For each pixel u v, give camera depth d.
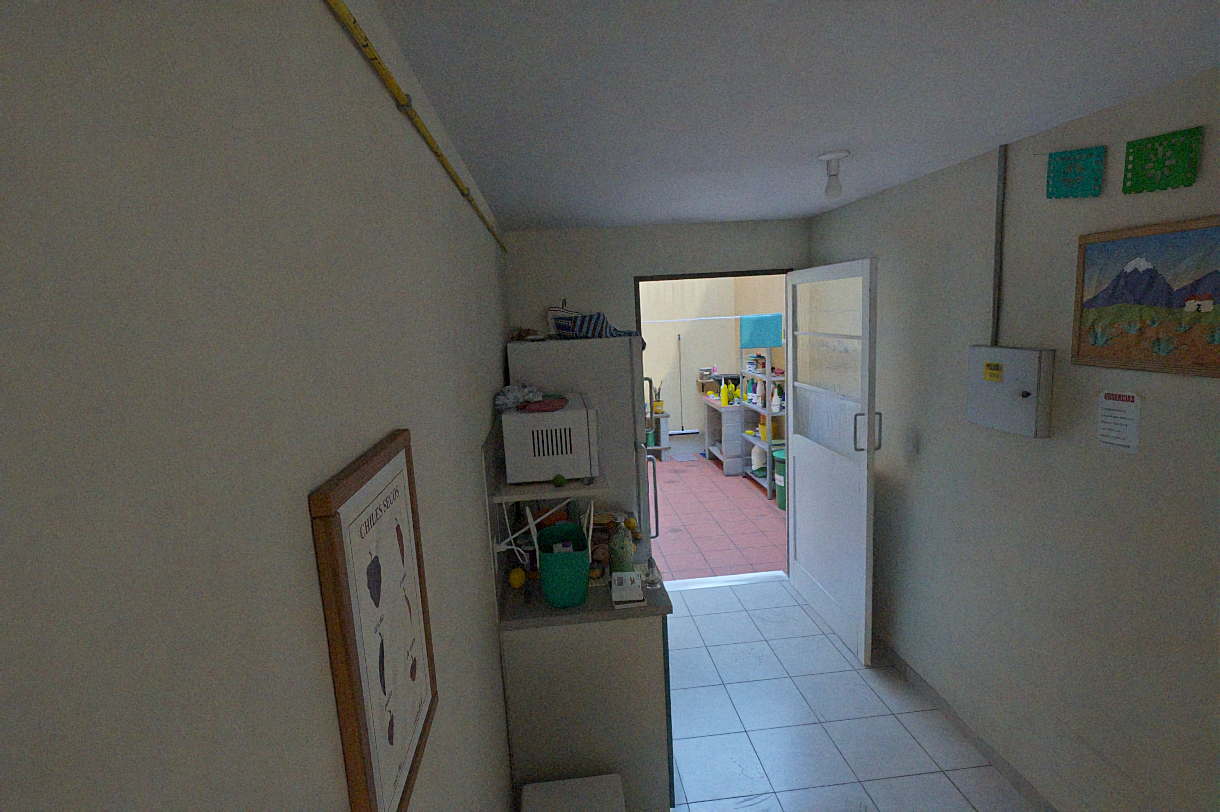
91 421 0.317
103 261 0.334
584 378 2.947
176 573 0.378
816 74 1.372
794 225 3.767
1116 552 1.823
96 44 0.340
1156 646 1.718
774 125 1.750
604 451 3.013
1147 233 1.641
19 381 0.276
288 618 0.524
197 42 0.443
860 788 2.350
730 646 3.375
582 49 1.173
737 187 2.650
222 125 0.471
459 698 1.267
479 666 1.565
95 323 0.325
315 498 0.578
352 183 0.786
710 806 2.304
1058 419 2.000
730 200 2.972
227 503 0.441
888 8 1.076
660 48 1.189
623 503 3.064
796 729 2.692
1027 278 2.089
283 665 0.509
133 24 0.373
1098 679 1.916
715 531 5.103
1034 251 2.051
